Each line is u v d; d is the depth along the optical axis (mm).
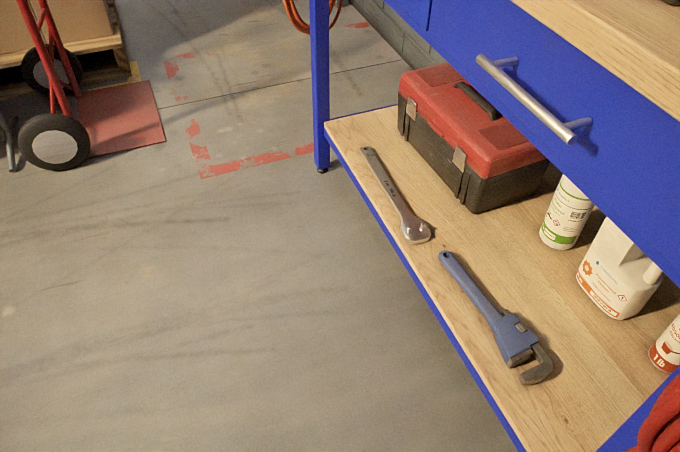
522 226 1253
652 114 462
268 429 1111
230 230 1501
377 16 2285
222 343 1251
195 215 1540
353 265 1420
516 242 1217
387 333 1276
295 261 1427
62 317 1293
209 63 2130
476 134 1203
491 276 1148
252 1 2533
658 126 460
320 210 1562
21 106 1910
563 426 920
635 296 1009
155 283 1369
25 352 1225
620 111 495
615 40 454
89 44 1944
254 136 1802
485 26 653
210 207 1564
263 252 1447
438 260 1177
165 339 1256
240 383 1181
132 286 1361
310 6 1300
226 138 1793
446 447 1090
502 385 973
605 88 504
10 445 1077
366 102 1953
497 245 1210
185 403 1147
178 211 1551
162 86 2010
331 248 1460
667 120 450
